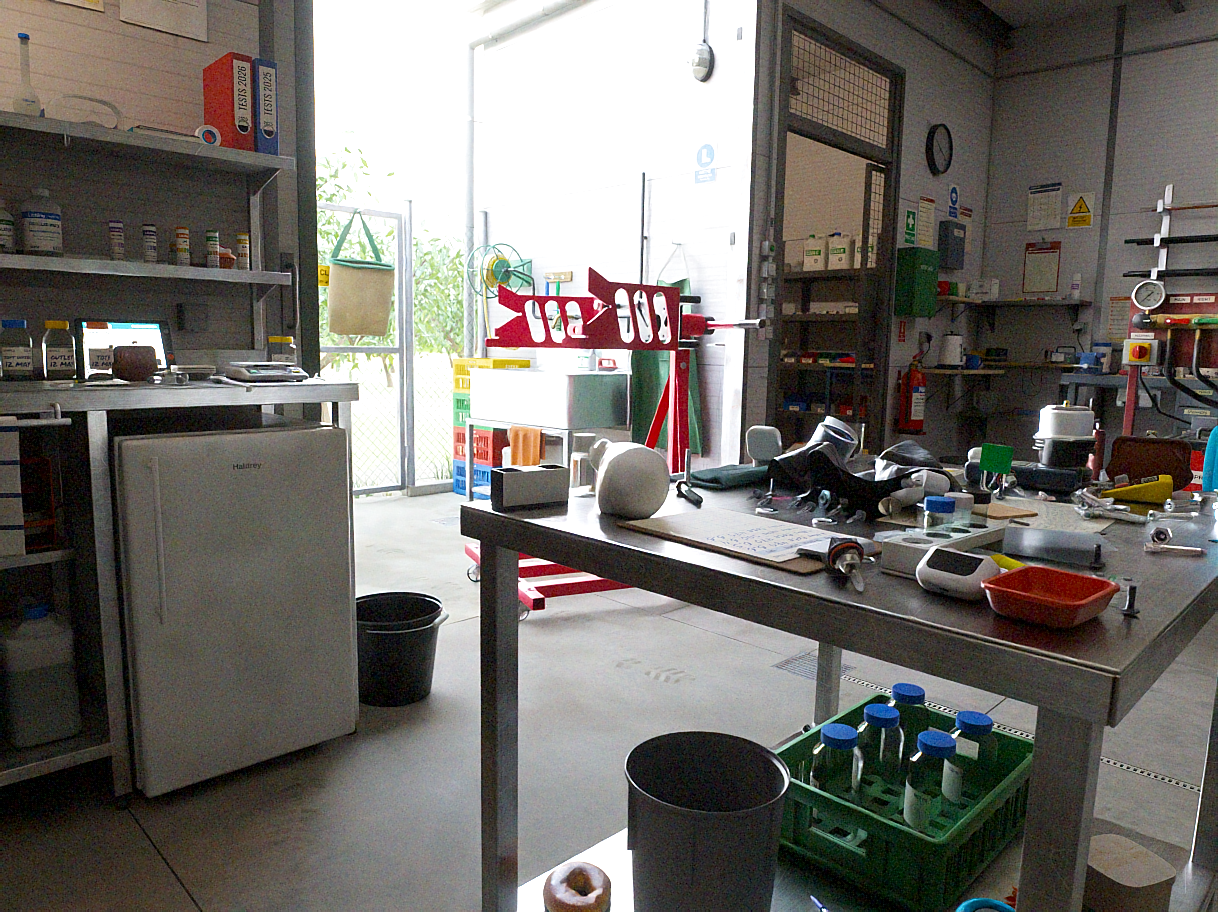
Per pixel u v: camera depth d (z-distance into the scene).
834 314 6.258
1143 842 1.266
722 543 0.823
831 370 5.529
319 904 1.464
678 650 2.758
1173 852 1.240
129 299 2.111
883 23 4.560
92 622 1.917
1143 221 5.115
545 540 0.912
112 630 1.687
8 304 1.929
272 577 1.847
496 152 5.483
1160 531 0.871
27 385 1.631
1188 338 2.884
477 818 1.750
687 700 2.365
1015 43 5.552
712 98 4.209
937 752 1.204
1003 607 0.612
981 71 5.473
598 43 4.743
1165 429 5.126
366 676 2.259
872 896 1.136
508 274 5.264
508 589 1.027
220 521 1.753
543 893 1.106
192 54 2.147
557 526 0.906
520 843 1.664
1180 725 2.239
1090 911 1.105
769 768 1.047
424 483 5.528
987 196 5.774
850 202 6.520
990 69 5.612
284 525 1.854
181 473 1.687
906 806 1.242
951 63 5.191
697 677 2.533
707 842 0.920
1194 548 0.825
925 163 5.082
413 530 4.447
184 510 1.699
